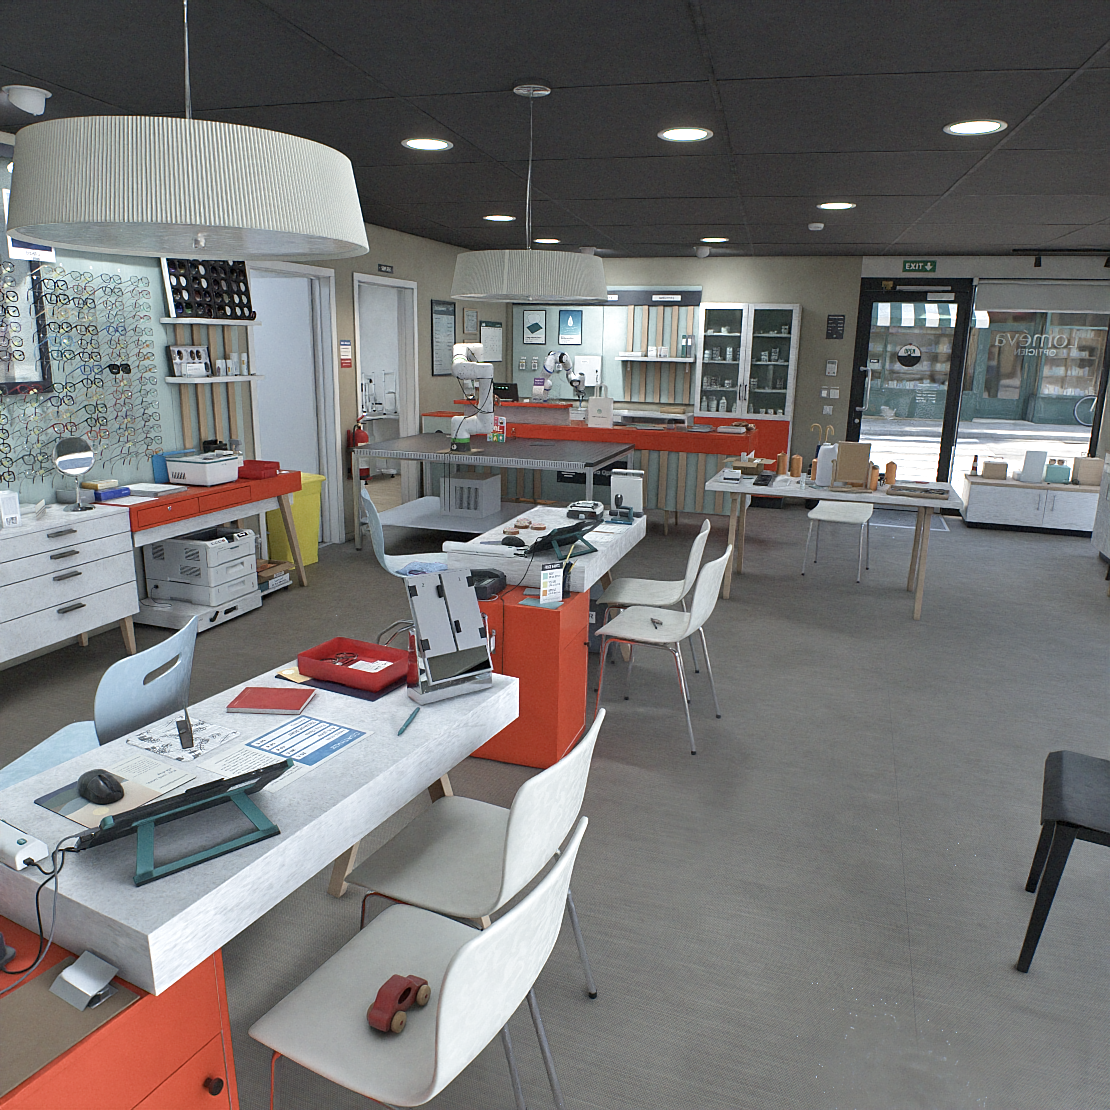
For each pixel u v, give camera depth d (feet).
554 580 10.248
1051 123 10.916
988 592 18.818
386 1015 4.532
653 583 13.515
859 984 7.008
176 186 3.997
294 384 21.315
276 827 4.710
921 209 17.873
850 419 28.105
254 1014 6.558
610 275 29.471
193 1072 4.287
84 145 3.955
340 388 21.469
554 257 9.619
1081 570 20.945
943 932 7.658
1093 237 20.954
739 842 9.055
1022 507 25.066
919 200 16.834
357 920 7.692
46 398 13.392
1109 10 7.248
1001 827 9.398
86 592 12.863
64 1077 3.592
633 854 8.808
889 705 12.659
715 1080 6.049
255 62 9.288
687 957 7.308
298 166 4.344
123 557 13.484
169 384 15.842
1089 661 14.625
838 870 8.582
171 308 15.188
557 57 9.016
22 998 3.885
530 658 10.225
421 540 22.689
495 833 6.517
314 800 5.063
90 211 3.970
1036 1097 5.904
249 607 16.235
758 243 24.424
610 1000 6.802
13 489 13.004
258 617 16.107
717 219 20.142
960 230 20.666
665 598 12.722
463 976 3.776
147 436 15.467
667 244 25.255
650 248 26.376
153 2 7.597
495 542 11.764
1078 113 10.408
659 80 9.725
